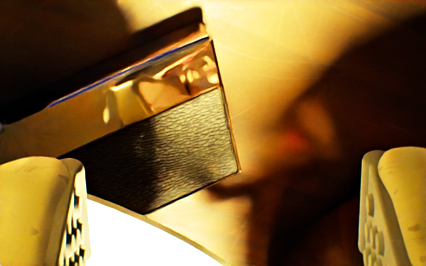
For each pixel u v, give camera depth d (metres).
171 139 0.310
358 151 0.363
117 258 0.282
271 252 0.384
